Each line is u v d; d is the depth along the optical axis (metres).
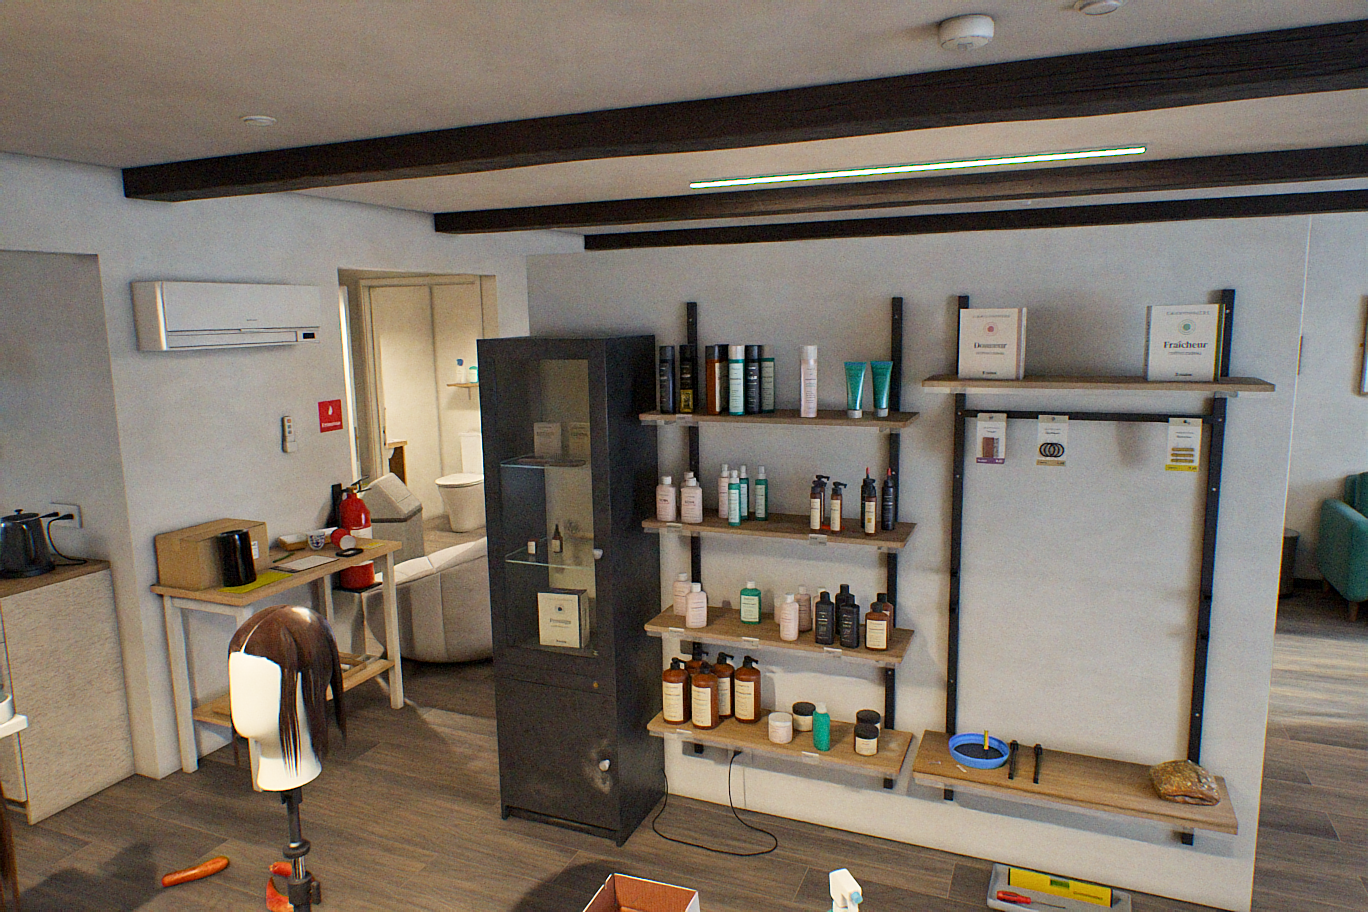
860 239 2.877
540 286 3.363
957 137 3.102
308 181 3.131
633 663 3.163
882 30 1.891
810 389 2.767
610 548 2.968
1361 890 2.830
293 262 4.176
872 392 2.936
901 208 5.282
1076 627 2.797
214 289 3.586
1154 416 2.598
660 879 2.954
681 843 3.151
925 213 5.589
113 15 1.706
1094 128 2.990
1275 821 3.214
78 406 3.512
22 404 3.647
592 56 2.040
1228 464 2.568
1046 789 2.627
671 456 3.256
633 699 3.176
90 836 3.266
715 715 3.083
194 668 3.791
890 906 2.798
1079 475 2.727
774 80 2.284
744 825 3.254
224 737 3.944
